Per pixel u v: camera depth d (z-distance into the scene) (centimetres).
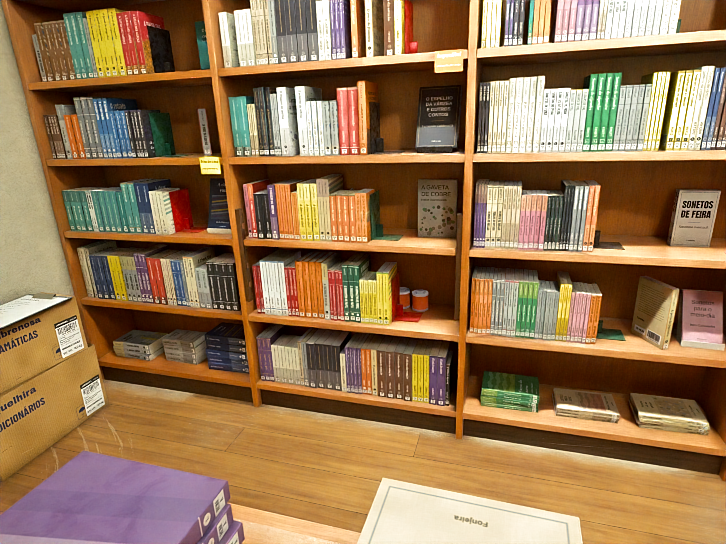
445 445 178.1
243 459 174.6
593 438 168.0
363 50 155.5
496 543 30.2
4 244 186.4
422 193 171.2
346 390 193.2
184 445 183.5
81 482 40.5
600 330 164.7
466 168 148.5
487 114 144.6
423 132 160.1
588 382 188.5
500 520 31.9
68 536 35.1
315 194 170.1
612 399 175.8
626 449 165.6
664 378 179.3
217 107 166.7
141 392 221.2
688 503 148.0
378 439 182.8
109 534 35.2
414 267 194.7
